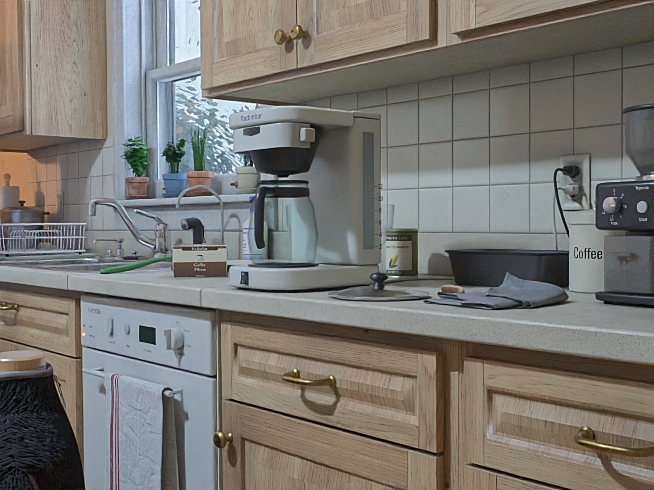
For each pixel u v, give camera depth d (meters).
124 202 3.120
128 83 3.205
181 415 1.785
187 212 2.856
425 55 1.743
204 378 1.717
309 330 1.489
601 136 1.701
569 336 1.038
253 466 1.595
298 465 1.499
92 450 2.106
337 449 1.411
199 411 1.732
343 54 1.780
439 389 1.248
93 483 2.106
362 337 1.387
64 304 2.208
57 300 2.240
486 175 1.920
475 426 1.189
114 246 3.250
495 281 1.632
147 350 1.880
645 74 1.628
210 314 1.692
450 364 1.246
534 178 1.823
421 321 1.222
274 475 1.545
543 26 1.438
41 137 3.339
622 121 1.666
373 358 1.342
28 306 2.395
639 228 1.233
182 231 2.880
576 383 1.066
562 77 1.766
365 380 1.361
